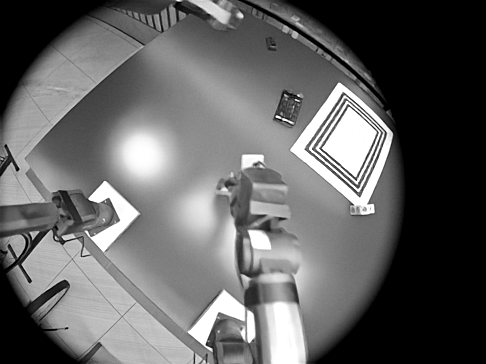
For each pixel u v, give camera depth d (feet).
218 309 1.531
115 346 3.991
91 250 1.704
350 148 1.889
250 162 1.056
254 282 0.648
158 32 4.533
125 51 5.843
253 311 0.630
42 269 4.372
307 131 1.929
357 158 1.864
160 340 4.039
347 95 2.044
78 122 1.986
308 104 2.019
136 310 4.191
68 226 1.109
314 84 2.084
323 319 1.540
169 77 2.099
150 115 1.990
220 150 1.899
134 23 4.865
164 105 2.016
